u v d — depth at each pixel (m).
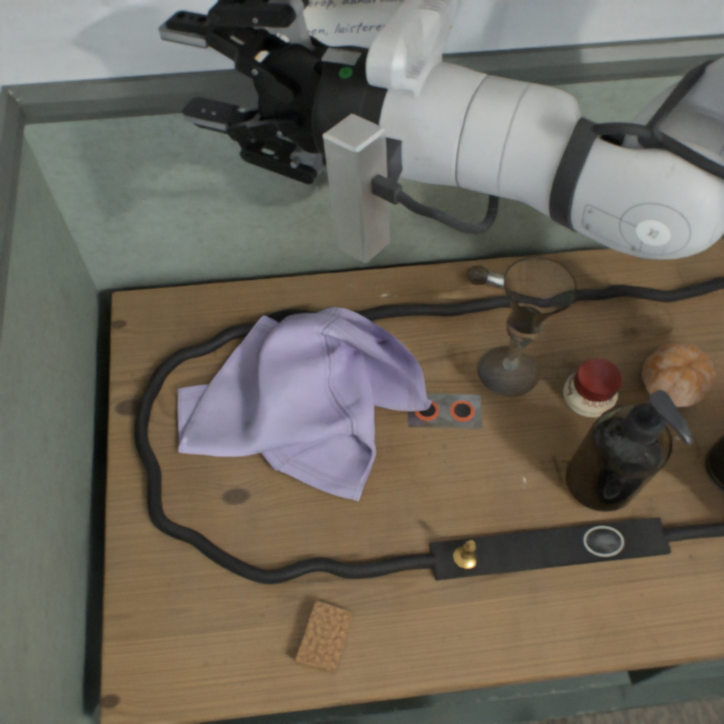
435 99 0.472
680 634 0.723
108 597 0.737
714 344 0.878
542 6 0.666
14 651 0.573
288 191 0.827
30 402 0.663
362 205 0.462
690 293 0.897
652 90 0.761
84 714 0.720
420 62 0.461
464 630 0.724
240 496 0.787
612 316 0.895
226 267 0.927
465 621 0.728
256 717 1.110
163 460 0.805
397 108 0.478
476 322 0.890
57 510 0.704
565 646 0.717
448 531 0.770
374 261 0.949
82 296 0.866
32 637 0.612
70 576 0.721
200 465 0.803
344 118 0.492
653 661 0.711
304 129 0.545
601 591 0.742
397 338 0.879
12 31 0.631
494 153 0.467
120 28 0.639
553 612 0.732
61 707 0.661
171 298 0.904
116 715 0.687
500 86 0.471
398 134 0.483
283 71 0.513
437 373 0.857
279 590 0.741
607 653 0.714
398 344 0.836
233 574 0.748
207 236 0.874
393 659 0.711
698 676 0.852
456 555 0.748
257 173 0.799
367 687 0.699
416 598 0.738
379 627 0.725
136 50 0.659
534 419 0.831
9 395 0.617
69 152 0.747
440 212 0.440
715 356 0.870
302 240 0.899
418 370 0.827
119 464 0.803
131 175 0.782
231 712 0.689
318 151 0.557
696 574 0.750
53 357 0.739
